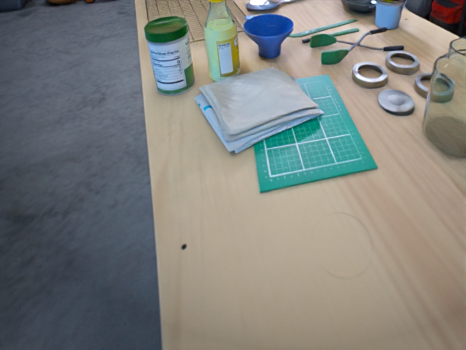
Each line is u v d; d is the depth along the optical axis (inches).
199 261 14.46
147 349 36.47
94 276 42.70
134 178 55.76
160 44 23.12
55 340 37.37
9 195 53.19
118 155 60.20
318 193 17.48
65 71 84.88
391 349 11.94
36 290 41.56
